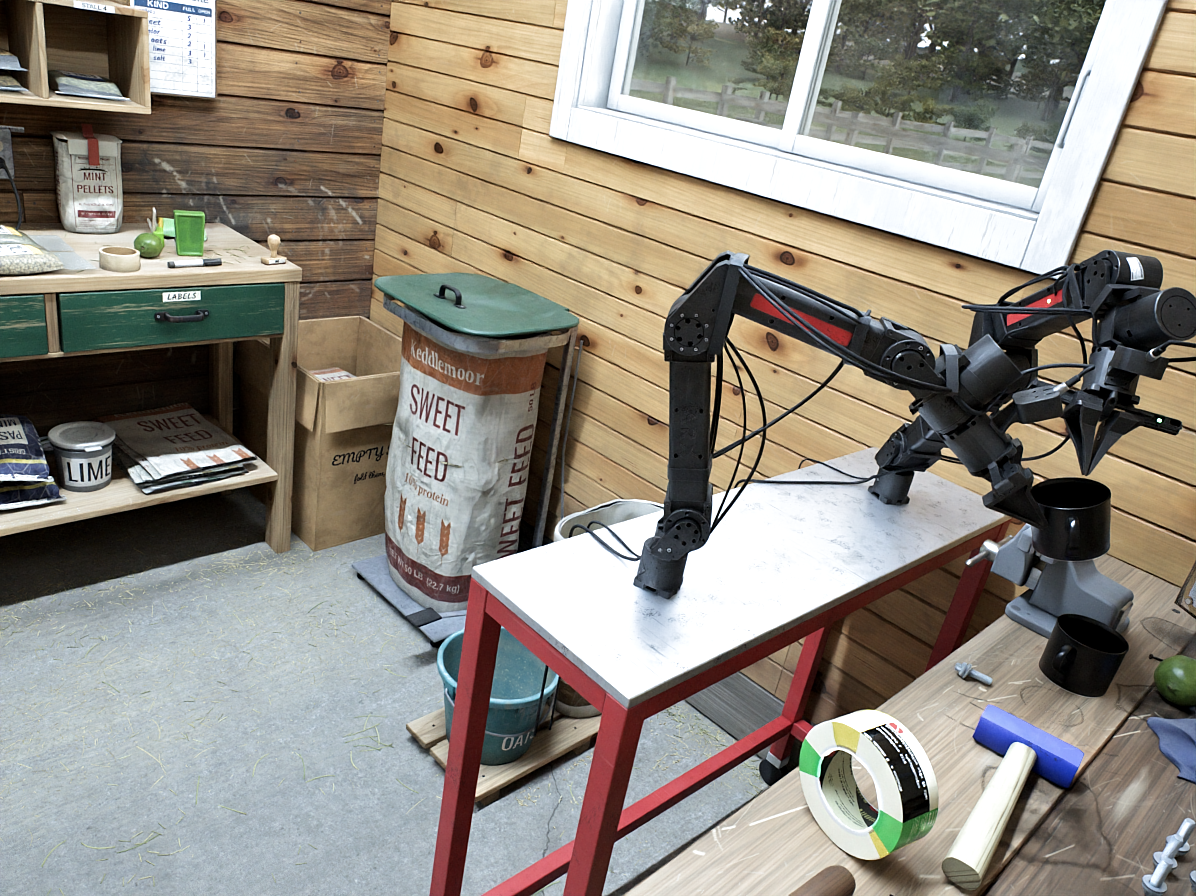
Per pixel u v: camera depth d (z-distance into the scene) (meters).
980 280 1.675
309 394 2.589
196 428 2.699
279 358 2.493
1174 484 1.507
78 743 1.949
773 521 1.461
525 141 2.481
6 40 2.170
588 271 2.395
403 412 2.397
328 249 2.992
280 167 2.769
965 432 1.047
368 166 2.971
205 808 1.852
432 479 2.361
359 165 2.947
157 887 1.675
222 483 2.523
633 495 2.421
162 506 2.867
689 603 1.195
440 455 2.327
